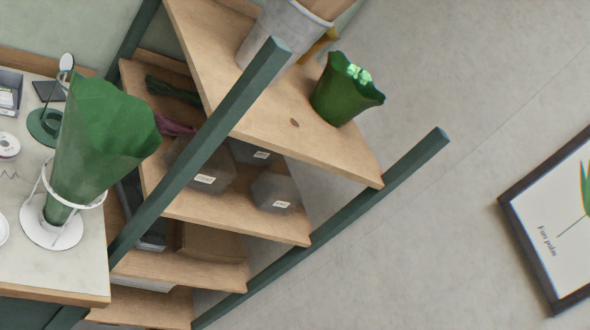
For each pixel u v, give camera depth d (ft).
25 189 3.573
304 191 4.184
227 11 3.627
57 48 4.241
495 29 2.218
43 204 3.516
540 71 1.897
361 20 3.556
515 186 2.048
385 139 3.252
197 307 5.725
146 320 4.952
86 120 2.948
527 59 1.987
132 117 2.830
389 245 3.103
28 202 3.445
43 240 3.325
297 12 2.449
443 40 2.679
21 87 4.047
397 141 3.125
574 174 1.665
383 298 3.077
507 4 2.099
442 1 2.663
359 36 3.583
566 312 1.645
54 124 4.083
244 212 3.431
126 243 3.471
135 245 4.107
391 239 3.091
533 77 1.951
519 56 2.046
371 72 3.436
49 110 4.175
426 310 2.667
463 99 2.515
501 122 2.205
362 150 3.009
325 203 3.882
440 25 2.699
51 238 3.357
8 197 3.478
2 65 4.380
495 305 2.134
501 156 2.201
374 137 3.373
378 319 3.086
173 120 3.724
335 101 2.865
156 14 3.884
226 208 3.384
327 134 2.914
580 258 1.591
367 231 3.348
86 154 2.470
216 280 4.179
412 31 2.980
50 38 4.147
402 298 2.898
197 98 4.058
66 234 3.419
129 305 4.998
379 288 3.134
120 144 2.945
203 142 2.554
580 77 1.619
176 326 5.023
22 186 3.581
